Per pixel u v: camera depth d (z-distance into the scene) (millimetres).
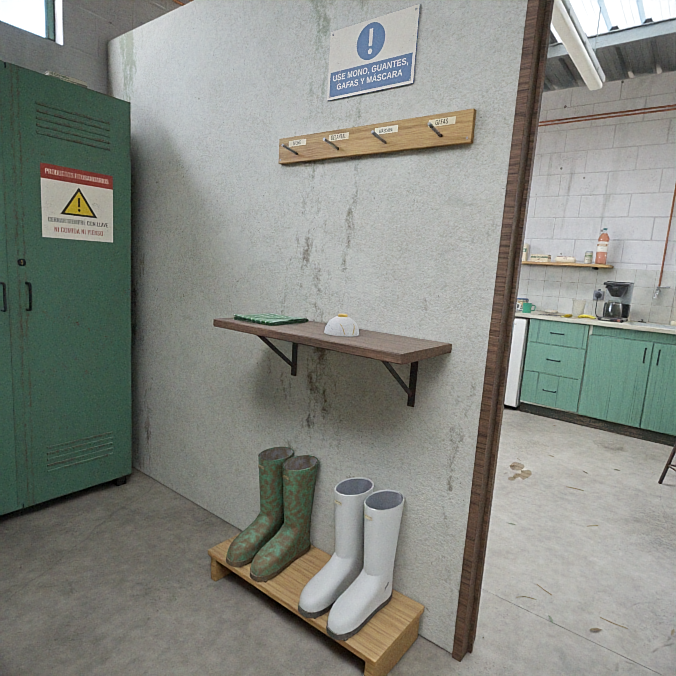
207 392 2191
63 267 2053
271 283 1872
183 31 2081
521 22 1226
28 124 1875
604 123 4186
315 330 1506
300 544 1751
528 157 1285
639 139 4038
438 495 1490
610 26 3379
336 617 1394
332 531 1781
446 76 1362
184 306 2247
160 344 2402
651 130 3982
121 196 2207
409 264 1486
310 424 1805
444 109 1374
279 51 1746
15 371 1962
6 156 1830
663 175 3956
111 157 2145
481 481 1386
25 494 2062
